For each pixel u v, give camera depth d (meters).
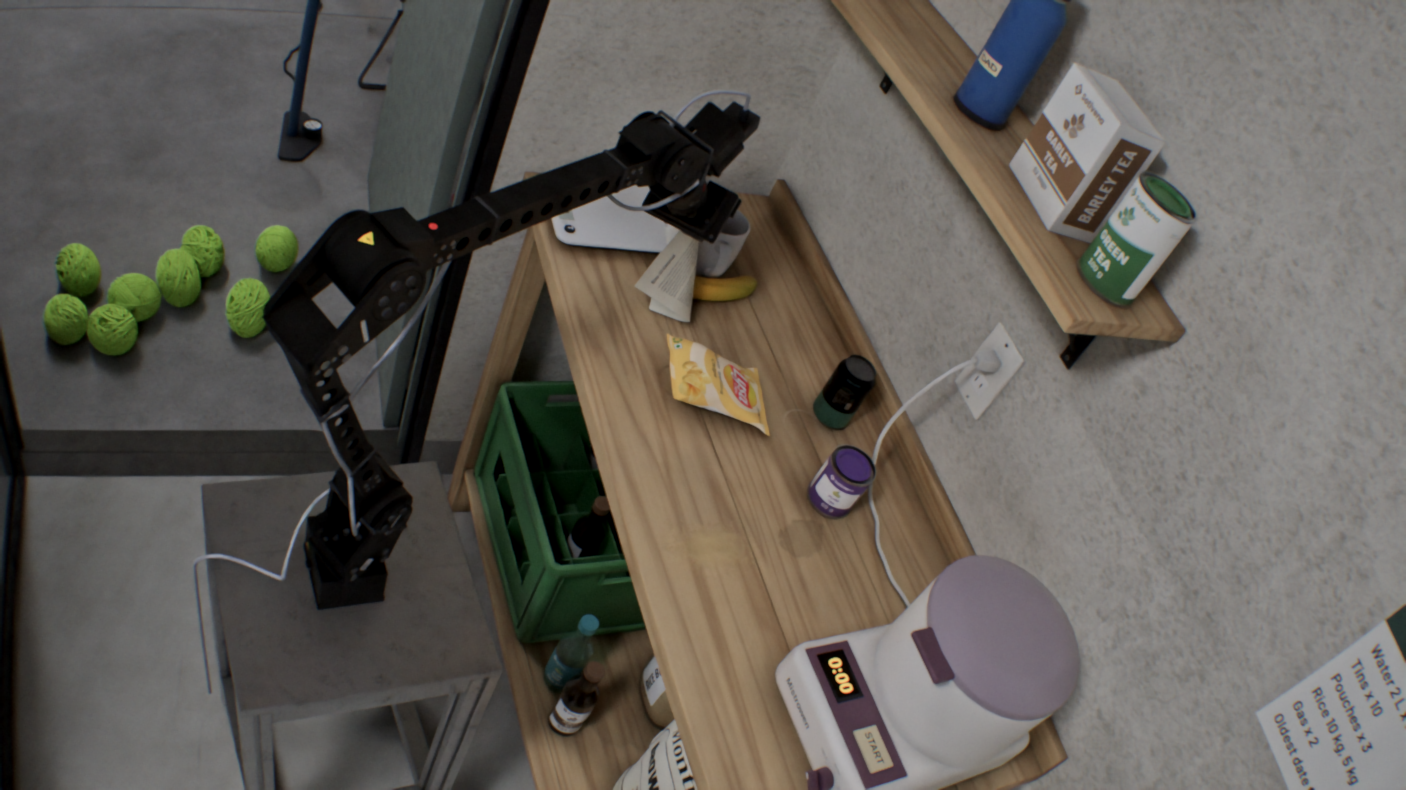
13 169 2.242
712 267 1.522
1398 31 0.741
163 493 1.880
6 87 2.422
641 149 1.046
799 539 1.290
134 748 1.526
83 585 1.675
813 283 1.662
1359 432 0.820
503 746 1.834
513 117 1.533
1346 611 0.824
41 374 1.917
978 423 1.340
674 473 1.286
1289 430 0.899
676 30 1.495
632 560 1.189
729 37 1.534
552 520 1.890
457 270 1.750
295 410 2.146
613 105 1.576
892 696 1.040
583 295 1.440
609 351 1.385
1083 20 1.136
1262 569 0.924
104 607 1.669
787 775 1.058
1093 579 1.146
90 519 1.768
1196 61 0.984
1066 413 1.194
